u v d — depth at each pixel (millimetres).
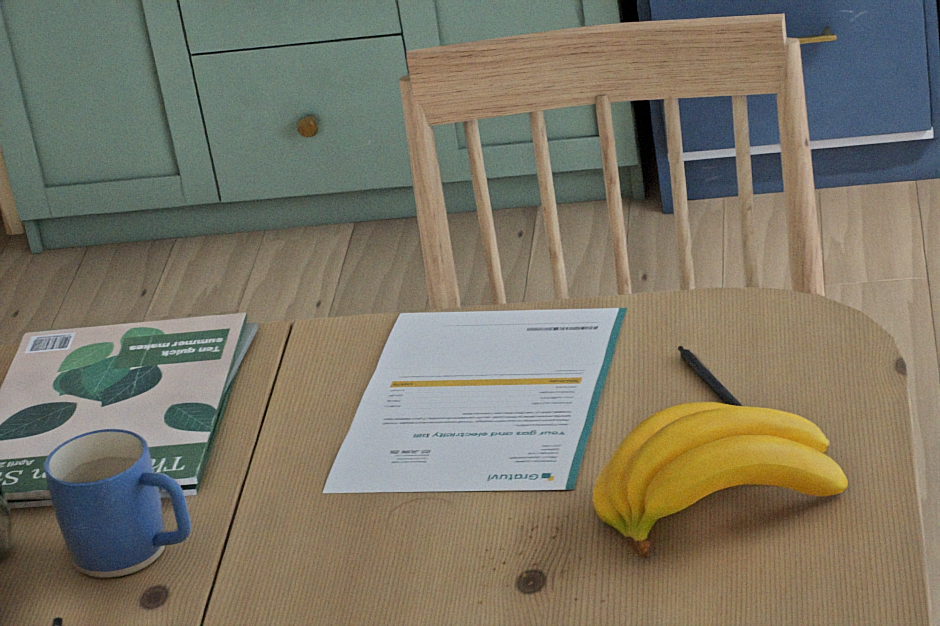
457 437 2209
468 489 2138
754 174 4164
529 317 2374
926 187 4117
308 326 2421
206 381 2321
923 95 4008
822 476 2017
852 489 2062
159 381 2333
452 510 2116
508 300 3995
